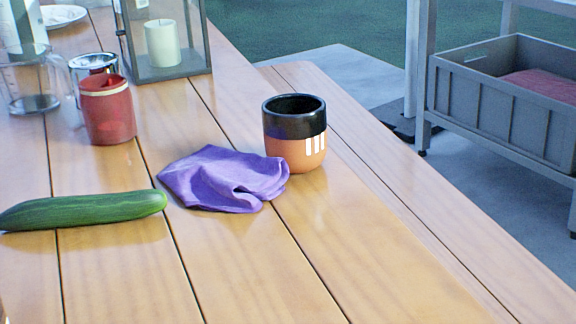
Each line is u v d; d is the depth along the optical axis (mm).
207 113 1120
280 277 724
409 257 744
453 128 2351
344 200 856
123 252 779
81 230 824
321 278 722
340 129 1729
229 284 718
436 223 1330
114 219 825
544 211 2190
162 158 984
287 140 883
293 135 878
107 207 816
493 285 1155
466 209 1369
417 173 1509
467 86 2234
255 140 1021
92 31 1571
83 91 990
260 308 681
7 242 809
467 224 1322
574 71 2332
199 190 874
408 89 2738
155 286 721
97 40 1509
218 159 948
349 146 1644
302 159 897
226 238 794
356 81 3274
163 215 847
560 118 1952
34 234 821
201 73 1280
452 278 709
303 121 871
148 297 705
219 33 1510
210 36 1493
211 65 1280
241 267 743
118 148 1020
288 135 879
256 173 906
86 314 686
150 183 920
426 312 664
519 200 2256
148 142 1033
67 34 1559
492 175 2411
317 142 896
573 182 1978
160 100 1180
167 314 680
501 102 2127
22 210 810
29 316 687
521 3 1896
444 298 681
